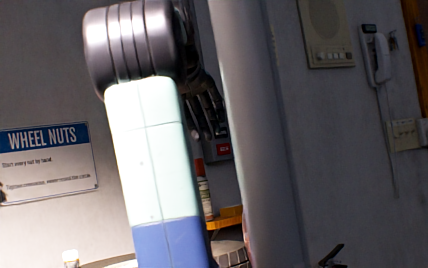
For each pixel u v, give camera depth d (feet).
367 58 9.276
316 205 8.281
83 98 6.391
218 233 7.225
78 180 6.221
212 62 7.504
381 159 9.273
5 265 5.655
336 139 8.697
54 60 6.242
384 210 9.167
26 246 5.808
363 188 8.927
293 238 2.330
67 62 6.329
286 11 8.417
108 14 2.740
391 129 9.488
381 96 9.475
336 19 8.980
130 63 2.693
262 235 2.333
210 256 2.847
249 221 2.368
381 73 9.215
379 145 9.285
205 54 7.454
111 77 2.715
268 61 2.365
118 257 5.649
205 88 4.521
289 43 8.367
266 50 2.366
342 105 8.872
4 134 5.807
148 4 2.735
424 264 9.646
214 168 7.314
